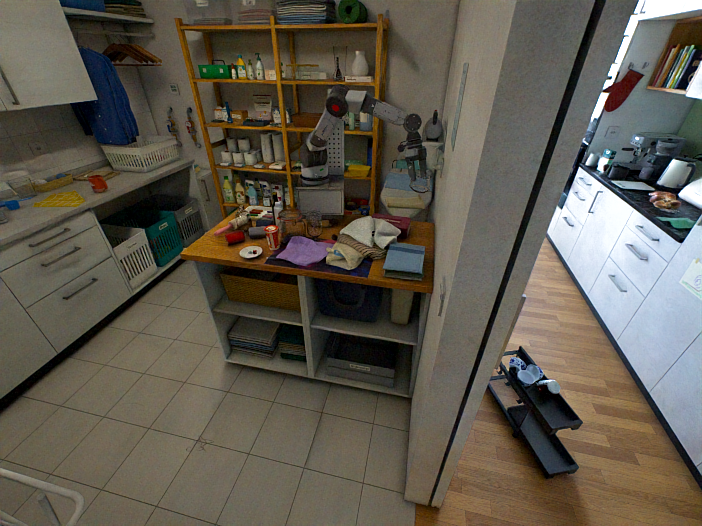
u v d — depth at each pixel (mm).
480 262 722
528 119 554
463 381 946
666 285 1782
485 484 1512
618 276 2197
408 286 1354
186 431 1720
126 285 2460
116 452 1629
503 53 517
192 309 2548
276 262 1486
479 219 669
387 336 1635
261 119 2691
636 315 1981
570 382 1988
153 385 1960
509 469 1567
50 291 1940
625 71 2515
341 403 1861
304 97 2773
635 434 1716
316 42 2531
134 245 2506
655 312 1835
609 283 2285
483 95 687
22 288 1797
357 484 1510
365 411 1820
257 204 3111
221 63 2775
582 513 1418
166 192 3231
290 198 2937
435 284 1271
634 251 2023
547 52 500
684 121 2598
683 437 1565
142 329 2361
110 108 2370
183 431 1720
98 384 1965
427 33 2344
